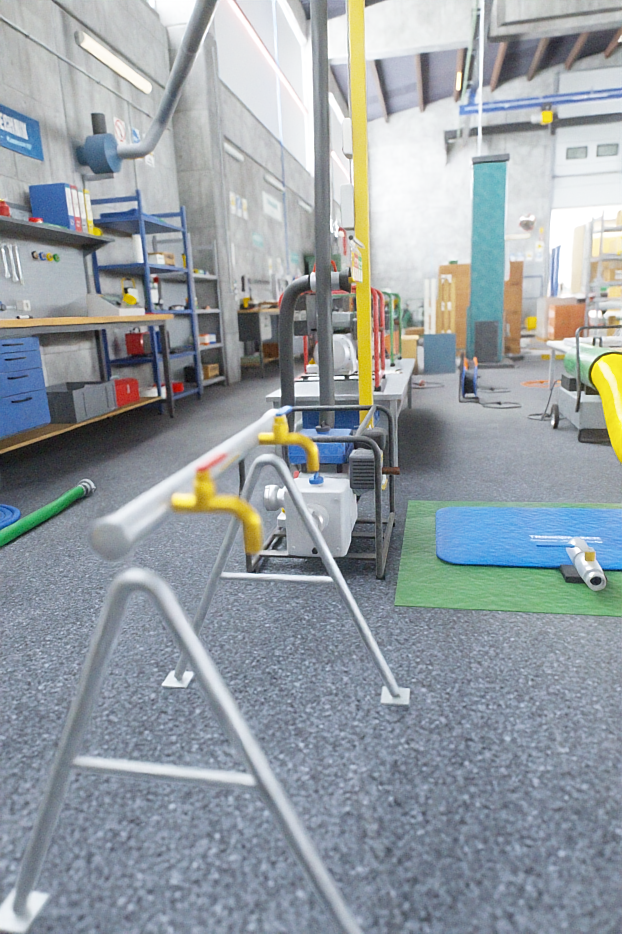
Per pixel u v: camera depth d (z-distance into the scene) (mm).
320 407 2463
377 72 18391
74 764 819
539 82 21425
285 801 774
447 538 2250
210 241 7269
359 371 2904
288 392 3039
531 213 22486
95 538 671
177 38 6787
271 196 11277
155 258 5693
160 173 6727
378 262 23938
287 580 1357
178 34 6775
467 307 8368
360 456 2098
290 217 12760
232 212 9102
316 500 1993
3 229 4136
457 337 9314
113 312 4606
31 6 4574
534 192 22299
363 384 2916
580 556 1888
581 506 2586
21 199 4472
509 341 9200
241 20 9838
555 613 1721
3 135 4265
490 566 2041
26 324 3362
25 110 4511
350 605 1339
